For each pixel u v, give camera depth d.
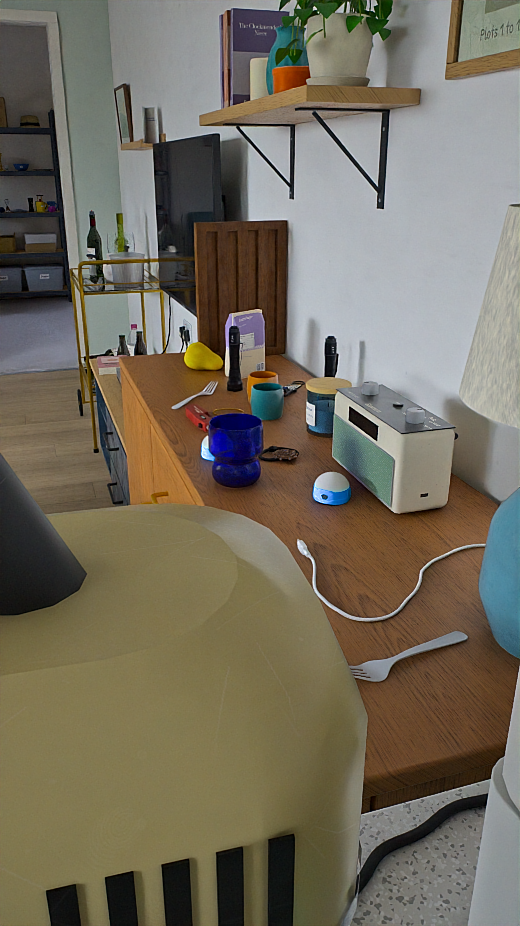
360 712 0.129
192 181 2.286
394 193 1.291
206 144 2.074
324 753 0.115
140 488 1.783
